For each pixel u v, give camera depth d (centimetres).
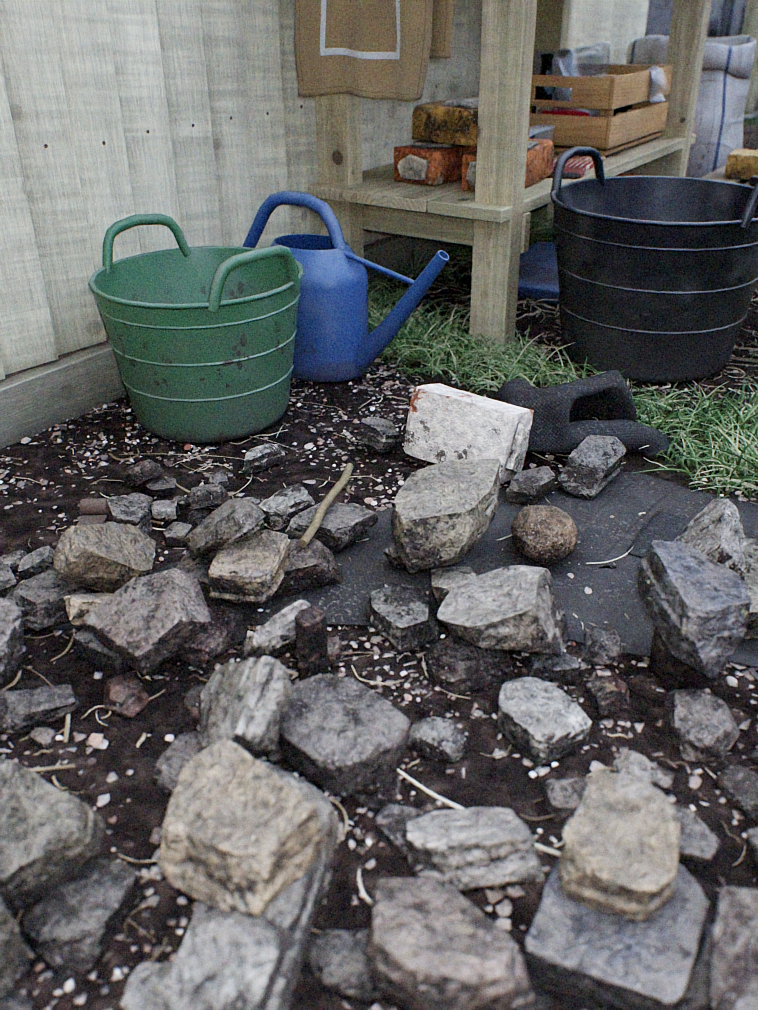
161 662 89.3
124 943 68.0
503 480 125.8
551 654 93.1
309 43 153.1
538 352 168.4
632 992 58.0
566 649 97.1
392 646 97.7
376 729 77.5
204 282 153.7
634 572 108.5
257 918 60.6
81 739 85.9
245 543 100.7
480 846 66.7
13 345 140.6
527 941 60.6
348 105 170.4
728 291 149.8
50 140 135.7
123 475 132.1
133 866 73.5
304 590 105.4
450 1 140.9
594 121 197.2
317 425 146.0
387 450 136.0
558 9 229.5
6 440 140.5
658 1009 57.9
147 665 87.4
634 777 67.4
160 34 147.4
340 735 77.2
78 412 150.5
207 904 62.7
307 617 87.6
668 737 85.7
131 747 85.1
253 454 130.9
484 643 88.4
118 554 101.1
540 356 169.0
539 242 233.9
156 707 89.8
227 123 163.9
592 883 61.2
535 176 175.2
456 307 198.4
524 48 148.3
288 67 173.0
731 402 144.0
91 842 68.7
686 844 72.4
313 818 63.0
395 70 147.1
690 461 132.9
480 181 161.1
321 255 152.1
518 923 69.0
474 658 91.3
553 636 90.0
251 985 56.6
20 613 90.9
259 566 96.7
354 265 154.0
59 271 143.6
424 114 173.9
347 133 172.5
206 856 62.4
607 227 146.2
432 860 67.3
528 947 60.2
